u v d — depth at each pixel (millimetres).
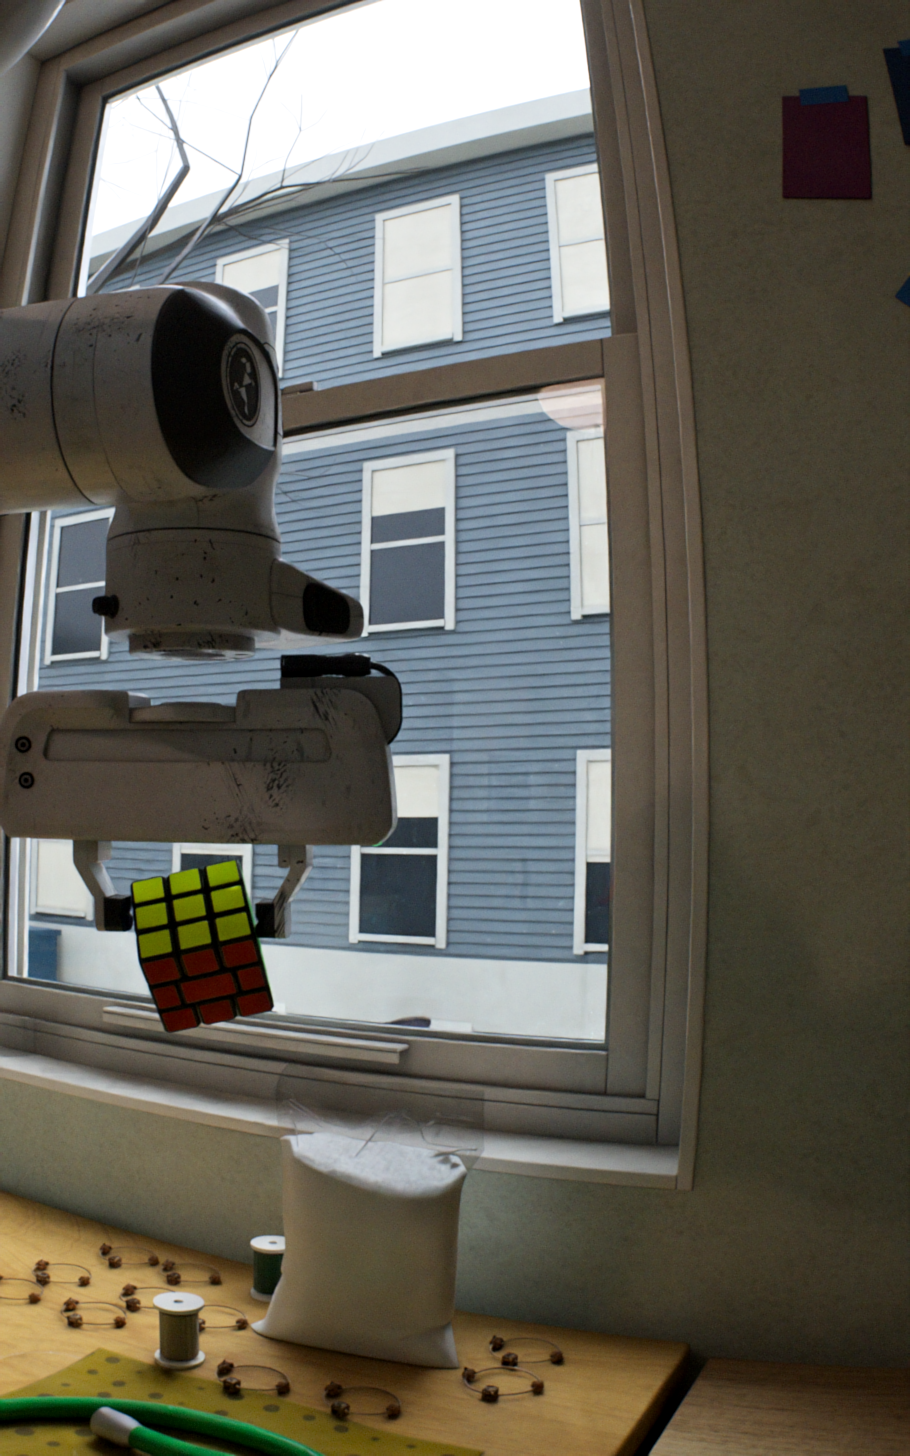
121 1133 945
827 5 748
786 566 730
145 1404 546
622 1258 714
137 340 437
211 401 451
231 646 543
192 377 444
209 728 544
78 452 454
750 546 745
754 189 769
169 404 441
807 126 748
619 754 861
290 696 540
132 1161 935
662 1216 706
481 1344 680
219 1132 894
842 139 733
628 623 872
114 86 1340
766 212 763
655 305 880
